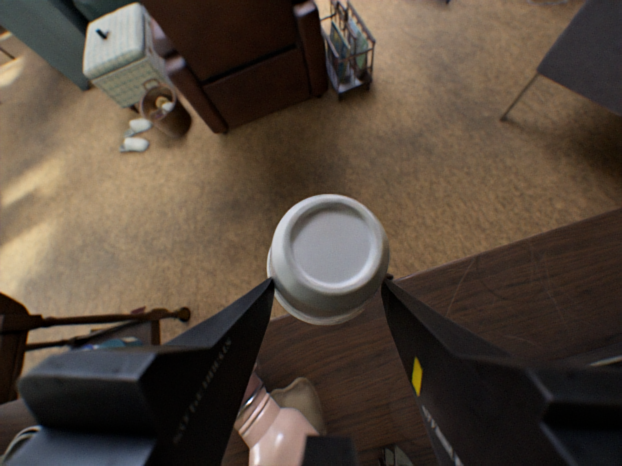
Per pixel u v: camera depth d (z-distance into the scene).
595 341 0.254
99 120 2.001
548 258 0.289
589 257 0.281
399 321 0.096
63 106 2.178
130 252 1.480
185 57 1.131
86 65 1.563
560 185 1.130
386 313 0.110
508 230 1.107
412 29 1.659
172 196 1.568
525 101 1.311
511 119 1.291
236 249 1.346
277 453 0.214
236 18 1.034
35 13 1.670
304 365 0.300
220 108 1.424
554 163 1.169
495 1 1.599
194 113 1.801
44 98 2.289
